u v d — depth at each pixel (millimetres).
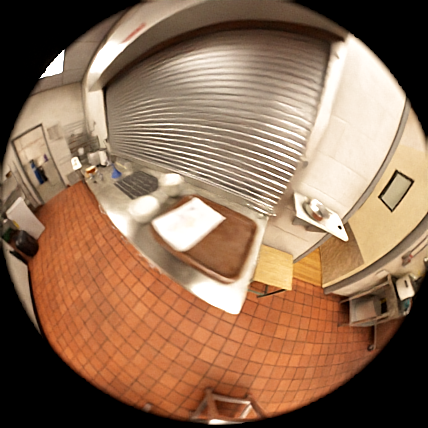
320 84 214
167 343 561
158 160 924
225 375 361
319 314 764
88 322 388
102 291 723
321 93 239
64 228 1024
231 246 480
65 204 1379
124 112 778
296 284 1126
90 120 1341
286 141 451
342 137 304
